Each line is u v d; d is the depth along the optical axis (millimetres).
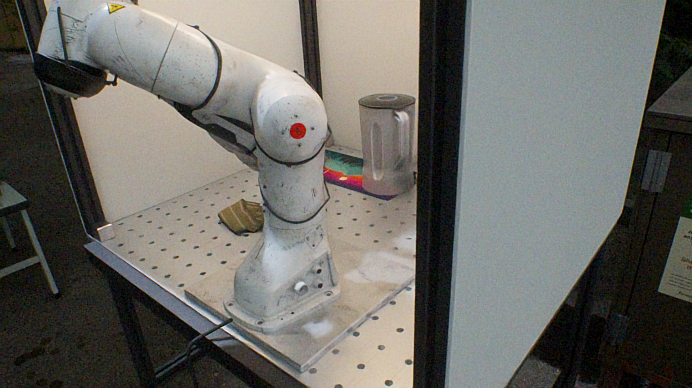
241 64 726
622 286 1248
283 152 683
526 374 1594
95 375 1685
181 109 861
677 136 1046
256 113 690
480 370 564
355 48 1458
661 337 1224
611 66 692
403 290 891
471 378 545
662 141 1069
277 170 743
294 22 1498
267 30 1427
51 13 677
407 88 1386
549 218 630
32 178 3515
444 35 370
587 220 824
